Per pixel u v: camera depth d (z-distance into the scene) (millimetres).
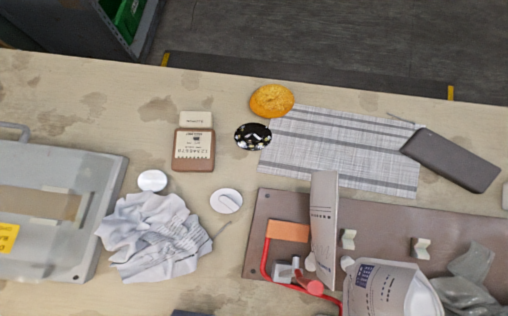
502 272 425
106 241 400
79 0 971
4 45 990
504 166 483
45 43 1324
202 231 433
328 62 1533
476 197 470
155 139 493
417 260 429
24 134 402
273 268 411
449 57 1543
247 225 458
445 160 468
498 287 420
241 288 435
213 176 478
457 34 1579
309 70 1507
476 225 442
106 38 1206
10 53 534
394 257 430
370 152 487
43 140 492
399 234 438
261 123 501
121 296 431
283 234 426
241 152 488
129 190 471
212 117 486
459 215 445
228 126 499
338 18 1602
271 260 428
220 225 458
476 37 1574
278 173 478
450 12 1614
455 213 446
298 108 506
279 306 429
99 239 431
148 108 507
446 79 1510
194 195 470
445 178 478
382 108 509
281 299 431
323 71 1507
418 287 263
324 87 519
